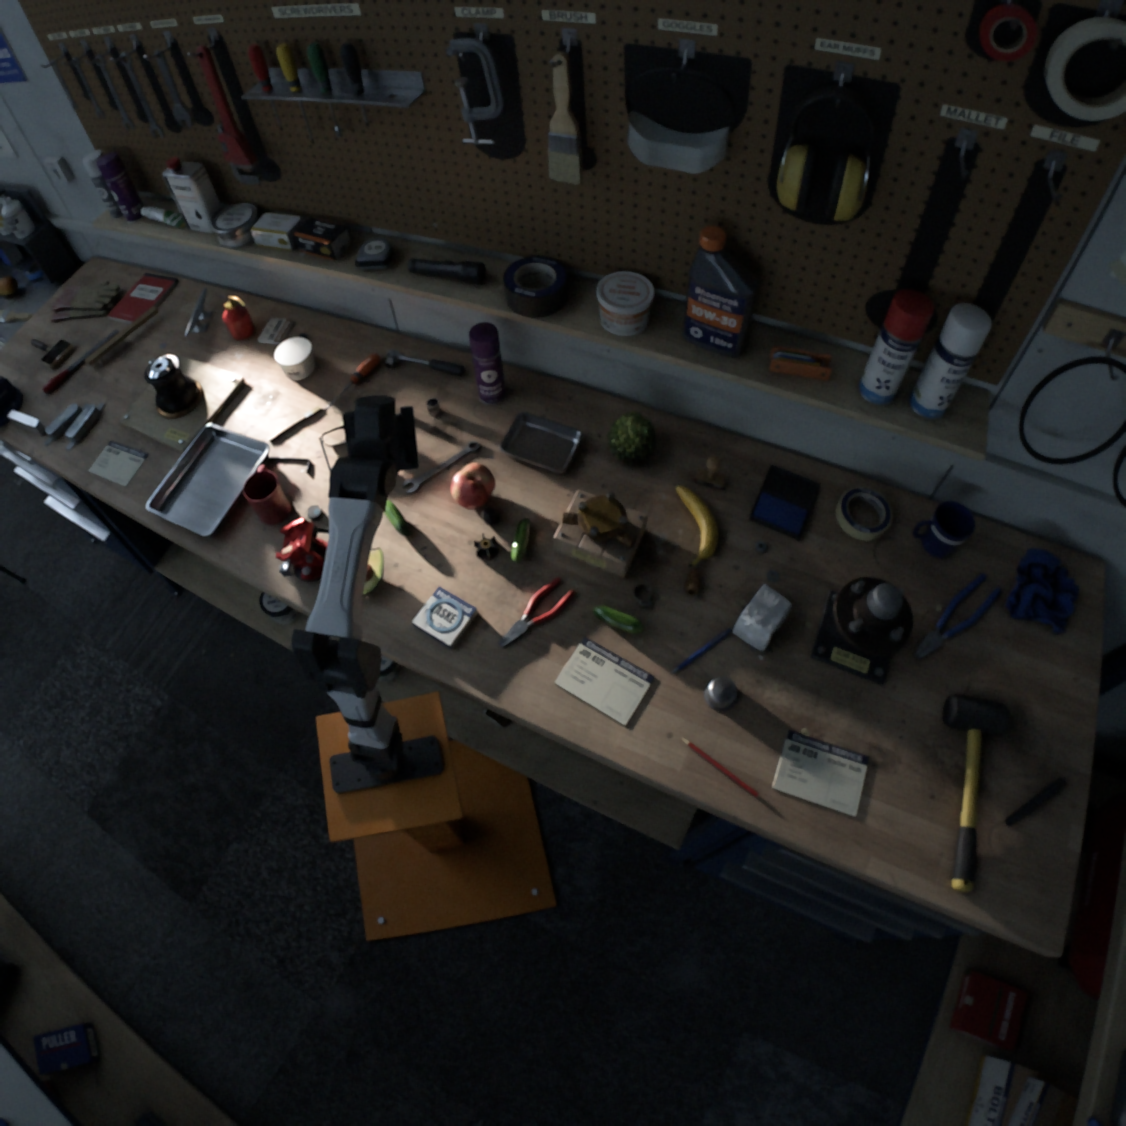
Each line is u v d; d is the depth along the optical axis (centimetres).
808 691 108.0
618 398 156.1
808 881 103.7
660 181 108.3
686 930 156.6
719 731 109.0
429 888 180.5
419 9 108.2
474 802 192.2
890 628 100.3
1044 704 91.9
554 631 128.6
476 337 150.6
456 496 145.3
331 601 91.4
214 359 199.0
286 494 159.5
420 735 124.2
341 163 147.8
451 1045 154.5
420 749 121.7
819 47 77.0
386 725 109.8
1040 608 98.9
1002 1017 107.4
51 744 237.7
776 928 149.7
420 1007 162.4
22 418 199.7
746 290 104.5
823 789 97.7
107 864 206.5
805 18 75.4
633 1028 145.7
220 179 175.0
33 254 246.4
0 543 303.3
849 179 81.0
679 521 134.5
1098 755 136.9
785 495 130.5
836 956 140.6
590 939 162.3
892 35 70.0
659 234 116.4
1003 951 118.0
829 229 95.5
